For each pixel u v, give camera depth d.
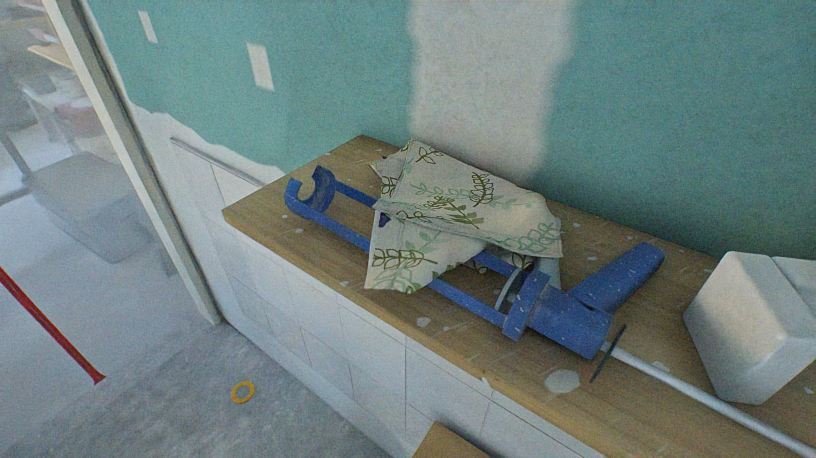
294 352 1.347
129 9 0.815
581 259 0.360
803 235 0.309
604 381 0.263
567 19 0.335
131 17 0.829
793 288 0.230
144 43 0.854
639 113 0.339
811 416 0.239
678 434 0.234
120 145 1.215
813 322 0.209
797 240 0.313
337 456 1.345
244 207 0.427
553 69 0.365
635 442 0.231
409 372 0.873
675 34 0.295
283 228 0.398
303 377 1.488
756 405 0.246
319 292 0.944
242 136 0.797
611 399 0.253
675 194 0.355
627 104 0.342
